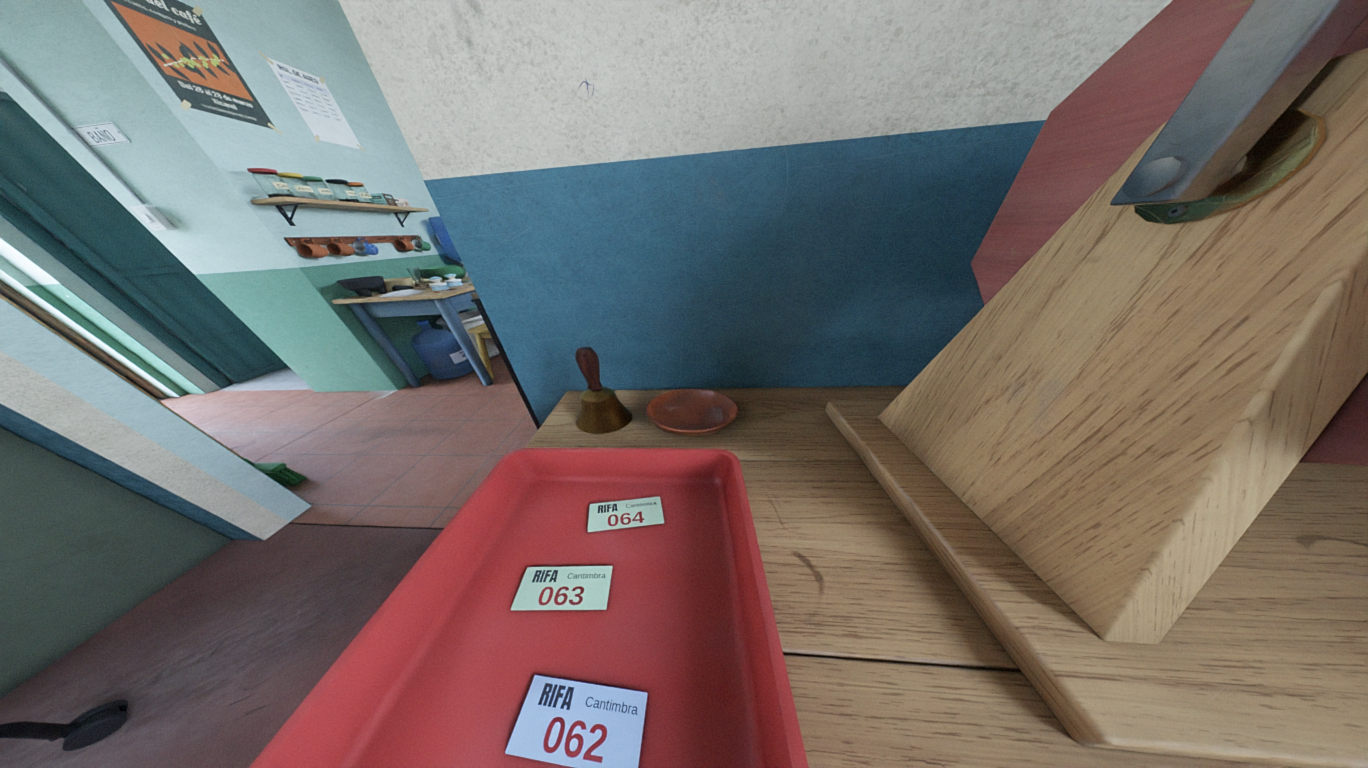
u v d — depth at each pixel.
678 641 0.180
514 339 0.441
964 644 0.172
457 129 0.295
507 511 0.272
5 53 1.105
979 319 0.215
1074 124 0.187
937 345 0.398
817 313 0.383
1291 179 0.103
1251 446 0.115
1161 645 0.152
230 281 1.619
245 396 2.113
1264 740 0.124
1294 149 0.101
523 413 1.661
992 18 0.230
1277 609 0.162
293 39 1.551
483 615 0.199
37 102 1.190
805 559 0.220
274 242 1.470
